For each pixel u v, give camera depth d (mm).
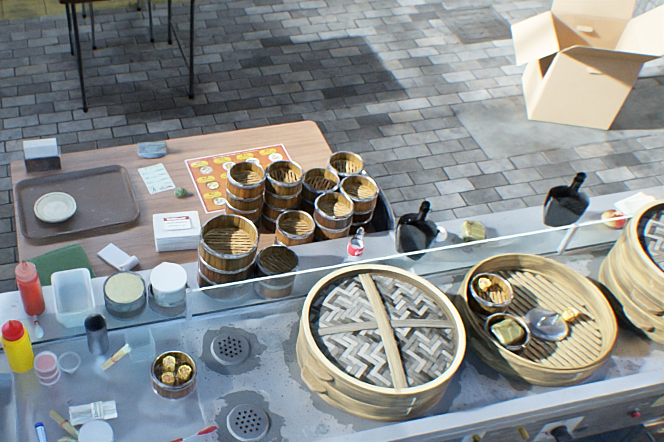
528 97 4337
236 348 2104
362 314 2024
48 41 4777
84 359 2080
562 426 2105
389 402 1877
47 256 2424
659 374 2029
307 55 4704
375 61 4665
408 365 1919
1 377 2015
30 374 2044
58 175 2702
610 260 2250
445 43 4823
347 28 4935
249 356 2094
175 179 2725
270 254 2252
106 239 2511
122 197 2650
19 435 1916
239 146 2861
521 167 3978
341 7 5123
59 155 2710
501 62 4677
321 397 2005
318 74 4559
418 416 1968
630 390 1999
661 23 3957
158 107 4306
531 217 2497
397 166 3968
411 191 3832
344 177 2502
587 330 2152
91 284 2153
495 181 3897
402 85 4488
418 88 4468
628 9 4132
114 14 5020
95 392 2007
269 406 1984
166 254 2467
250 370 2061
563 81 4038
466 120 4254
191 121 4218
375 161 3995
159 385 1959
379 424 1951
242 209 2438
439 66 4634
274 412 1972
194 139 2887
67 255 2430
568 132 4189
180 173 2749
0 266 3443
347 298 2071
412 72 4587
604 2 4144
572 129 4208
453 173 3937
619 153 4072
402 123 4229
